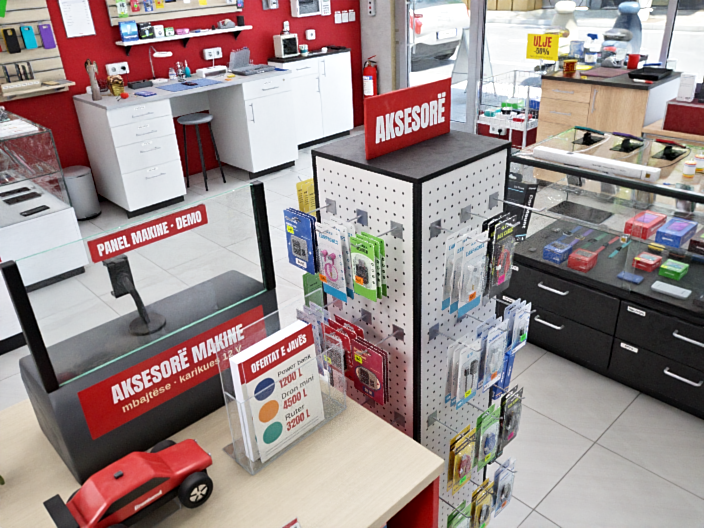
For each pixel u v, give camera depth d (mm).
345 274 1212
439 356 1311
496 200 1272
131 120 4447
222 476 1009
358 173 1181
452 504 1594
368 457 1030
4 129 3559
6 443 1106
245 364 944
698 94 4004
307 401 1071
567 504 2118
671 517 2049
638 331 2467
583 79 4273
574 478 2219
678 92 3934
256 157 5328
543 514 2086
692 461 2263
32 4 4308
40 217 3616
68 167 4712
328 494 964
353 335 1260
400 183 1104
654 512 2070
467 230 1129
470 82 5817
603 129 4313
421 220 1111
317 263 1255
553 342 2810
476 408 1517
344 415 1127
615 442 2369
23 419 1163
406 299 1208
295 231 1245
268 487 983
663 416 2484
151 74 5084
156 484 882
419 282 1168
